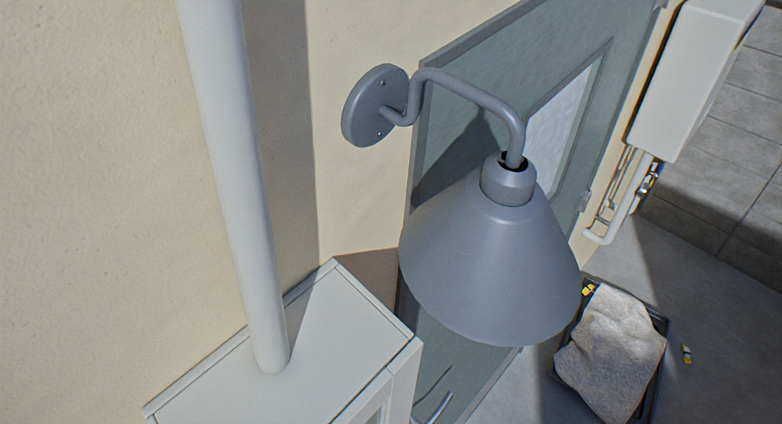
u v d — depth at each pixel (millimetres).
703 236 2526
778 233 2241
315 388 437
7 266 284
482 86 654
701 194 2452
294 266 509
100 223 318
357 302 506
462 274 381
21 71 246
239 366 455
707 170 2385
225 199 315
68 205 296
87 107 279
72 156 285
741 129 2205
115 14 268
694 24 1304
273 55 364
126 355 388
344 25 405
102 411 396
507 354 1943
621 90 1318
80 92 272
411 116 436
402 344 468
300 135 425
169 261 377
